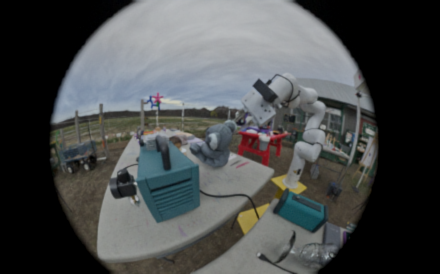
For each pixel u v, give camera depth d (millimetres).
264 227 165
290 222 156
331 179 1099
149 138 240
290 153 2888
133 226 129
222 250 487
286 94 235
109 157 1632
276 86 237
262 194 1157
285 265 52
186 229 165
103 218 97
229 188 321
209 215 211
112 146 2279
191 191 195
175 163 186
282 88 228
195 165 186
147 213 181
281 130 2073
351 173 912
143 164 165
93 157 1164
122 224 118
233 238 600
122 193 117
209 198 272
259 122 292
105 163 1394
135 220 147
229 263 90
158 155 215
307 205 138
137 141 824
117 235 83
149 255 83
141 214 171
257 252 105
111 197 176
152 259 295
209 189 313
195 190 201
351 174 879
